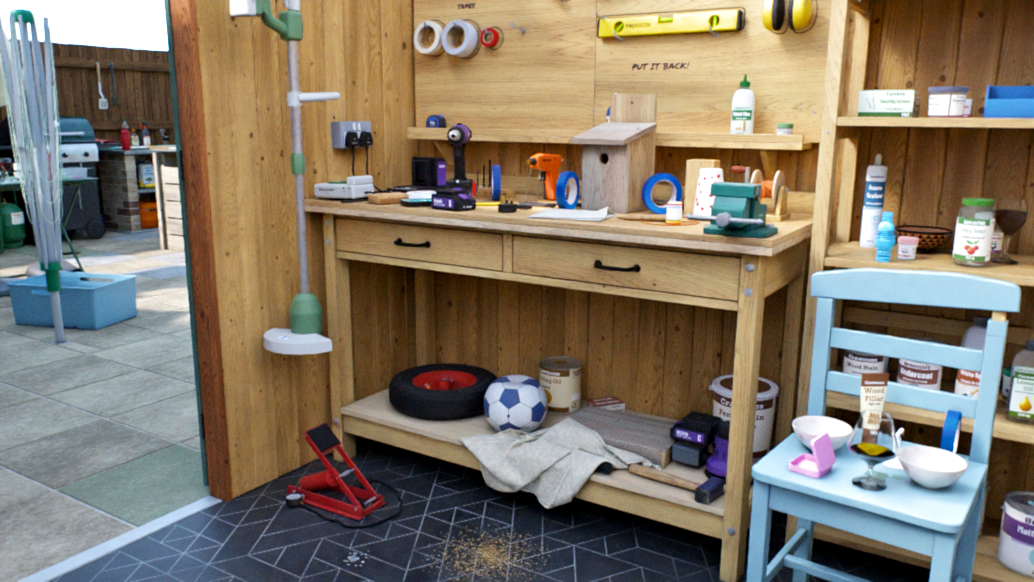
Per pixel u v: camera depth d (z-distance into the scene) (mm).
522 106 2895
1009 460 2299
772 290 2158
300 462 2890
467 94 3010
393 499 2661
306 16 2662
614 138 2347
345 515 2538
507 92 2917
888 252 2054
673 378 2811
